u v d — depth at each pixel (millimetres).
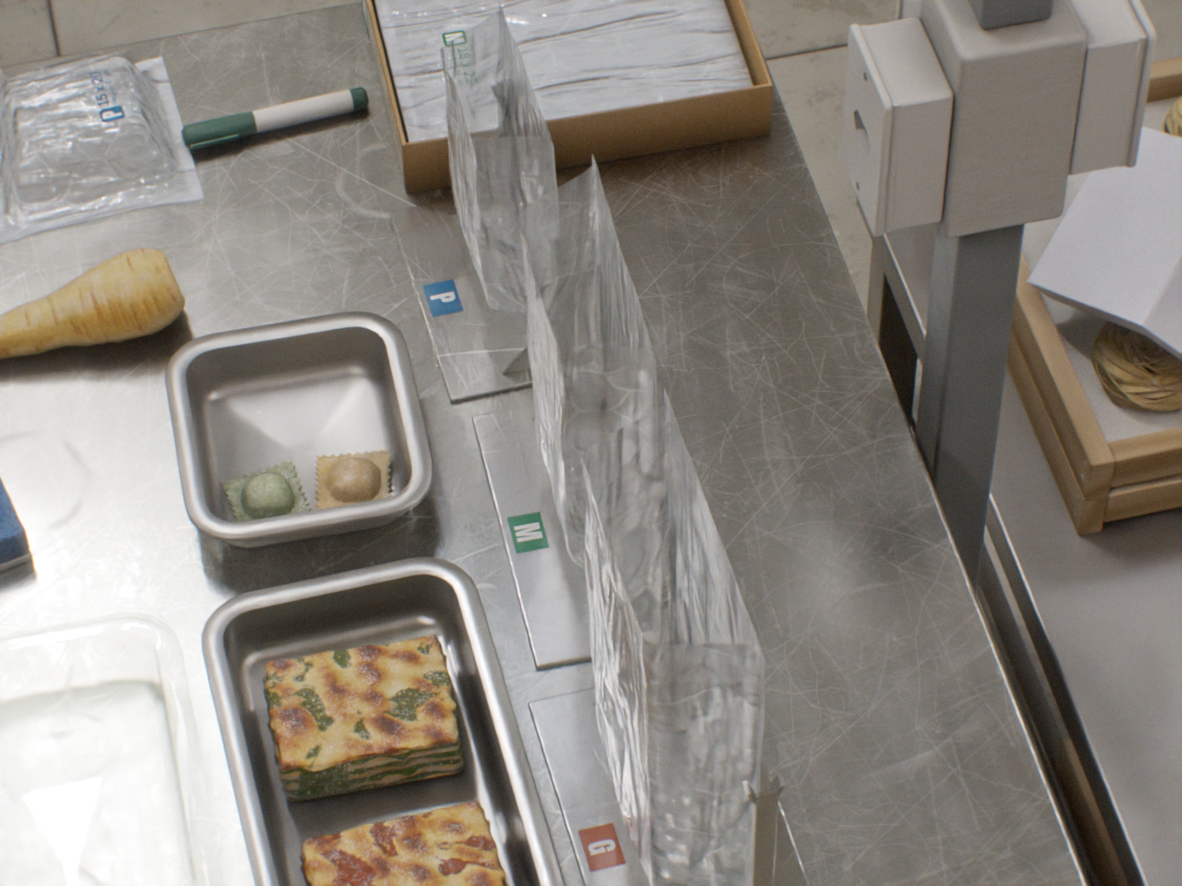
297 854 1922
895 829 1926
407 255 2226
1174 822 2227
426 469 2059
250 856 1876
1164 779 2250
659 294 2203
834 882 1903
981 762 1955
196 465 2065
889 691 1990
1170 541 2384
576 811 1934
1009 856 1912
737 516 2080
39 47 3609
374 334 2137
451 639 2018
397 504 2041
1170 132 2533
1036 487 2419
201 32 2379
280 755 1920
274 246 2239
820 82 3547
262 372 2153
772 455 2112
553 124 2245
